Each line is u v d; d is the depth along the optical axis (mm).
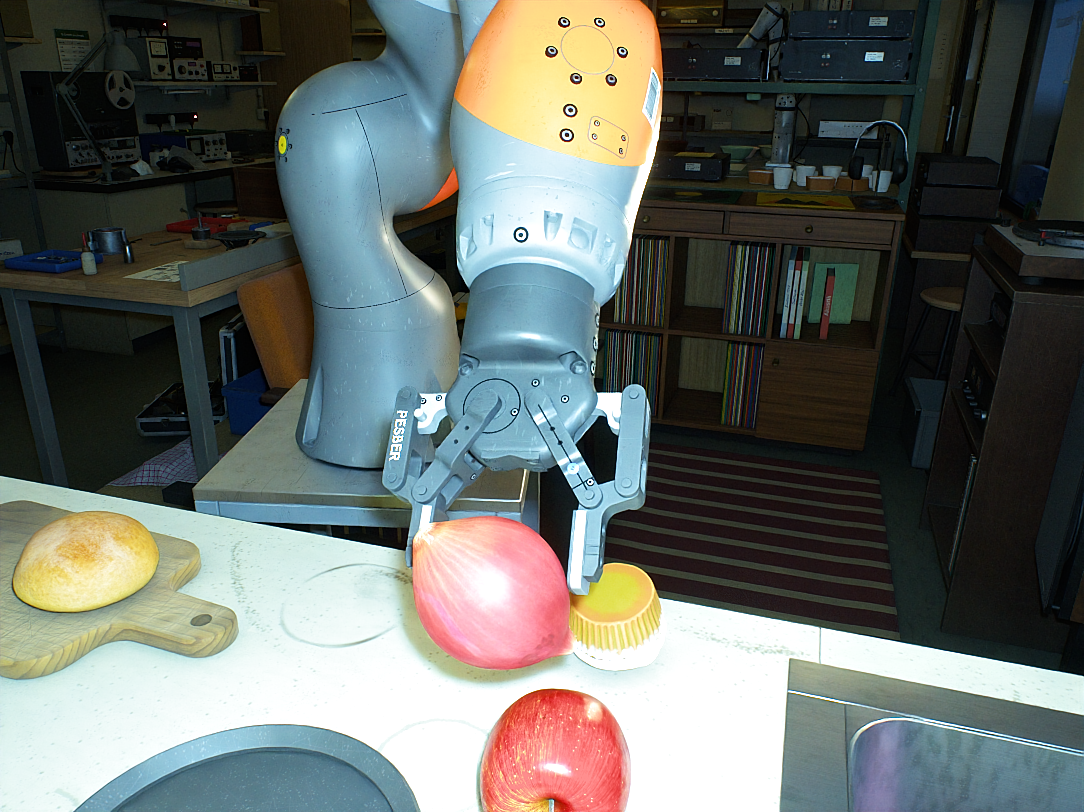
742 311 2950
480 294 449
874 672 549
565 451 415
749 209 2785
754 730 498
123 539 576
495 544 377
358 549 682
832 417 2939
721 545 2424
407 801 419
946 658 563
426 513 425
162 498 2362
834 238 2746
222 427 2843
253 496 928
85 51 4301
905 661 559
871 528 2520
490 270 450
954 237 3523
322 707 511
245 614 598
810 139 6483
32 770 462
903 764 514
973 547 1963
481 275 455
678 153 3521
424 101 891
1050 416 1814
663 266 2978
